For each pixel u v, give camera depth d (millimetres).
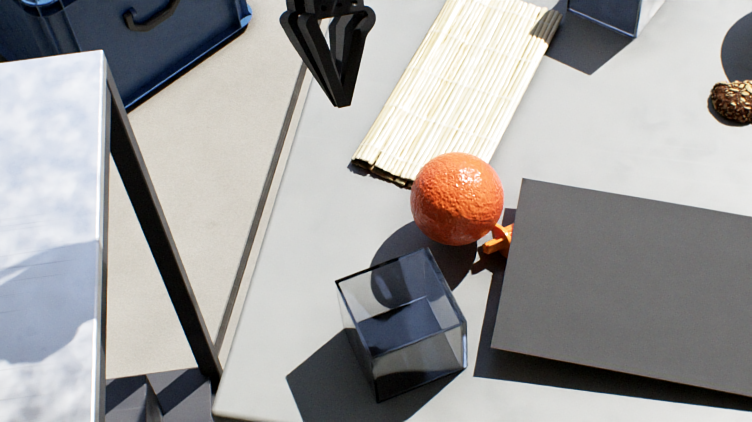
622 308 966
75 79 1127
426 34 1175
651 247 999
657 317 961
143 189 1293
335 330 995
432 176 971
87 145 1079
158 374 1652
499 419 939
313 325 1000
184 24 2120
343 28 896
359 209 1065
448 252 1032
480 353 973
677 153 1076
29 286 995
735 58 1135
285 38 2209
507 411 942
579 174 1070
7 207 1045
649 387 945
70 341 962
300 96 2124
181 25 2116
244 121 2100
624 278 982
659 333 953
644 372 935
